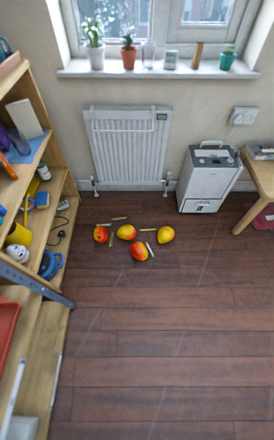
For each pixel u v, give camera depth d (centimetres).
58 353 95.3
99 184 154.0
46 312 105.8
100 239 135.1
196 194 136.5
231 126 121.6
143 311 116.3
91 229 149.1
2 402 57.0
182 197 142.9
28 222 105.7
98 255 136.8
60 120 118.1
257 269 131.9
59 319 103.9
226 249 140.3
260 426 89.0
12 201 76.6
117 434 87.3
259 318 114.7
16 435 74.0
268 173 114.5
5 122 103.3
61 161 126.1
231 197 168.8
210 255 137.5
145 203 164.2
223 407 92.6
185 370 100.5
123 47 93.1
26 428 75.1
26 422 77.0
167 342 107.4
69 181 142.1
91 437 86.7
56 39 86.2
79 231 148.0
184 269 131.4
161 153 127.9
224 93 105.2
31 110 91.2
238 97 107.0
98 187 168.3
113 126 111.8
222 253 138.4
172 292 122.8
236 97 107.0
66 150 136.9
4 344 64.8
